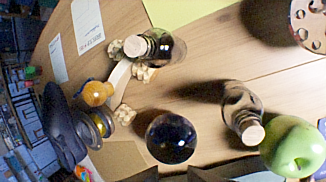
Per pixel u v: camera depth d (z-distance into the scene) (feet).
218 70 0.515
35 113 10.124
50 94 0.896
